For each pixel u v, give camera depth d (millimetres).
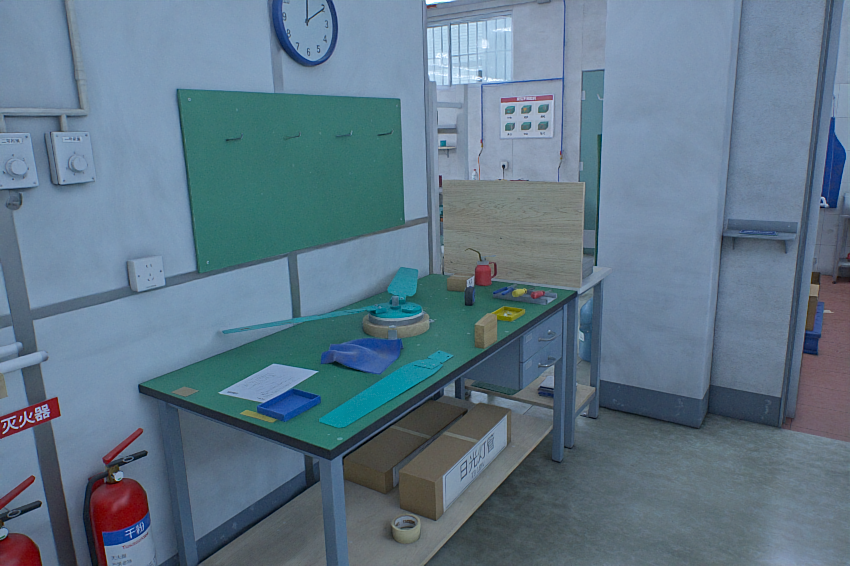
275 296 2197
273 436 1477
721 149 2752
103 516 1588
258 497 2230
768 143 2830
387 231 2709
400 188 2729
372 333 2137
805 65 2692
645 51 2840
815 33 2649
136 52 1677
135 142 1701
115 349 1715
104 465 1724
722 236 3020
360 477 2335
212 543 2075
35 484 1573
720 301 3086
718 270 3033
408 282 2532
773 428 3053
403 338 2104
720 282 3068
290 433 1458
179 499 1855
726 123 2763
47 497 1598
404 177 2778
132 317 1748
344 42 2358
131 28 1658
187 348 1912
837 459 2758
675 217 2918
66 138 1504
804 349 4026
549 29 7019
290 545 2014
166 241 1813
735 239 2990
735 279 3027
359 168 2481
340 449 1403
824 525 2313
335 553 1489
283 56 2112
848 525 2308
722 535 2274
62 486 1628
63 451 1624
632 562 2148
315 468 2476
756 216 2919
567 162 7225
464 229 2951
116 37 1627
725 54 2665
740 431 3033
